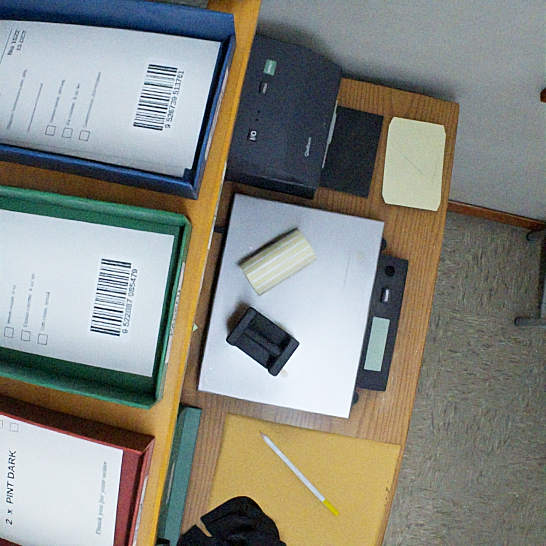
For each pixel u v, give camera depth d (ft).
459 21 2.521
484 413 5.976
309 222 2.990
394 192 3.163
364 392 3.086
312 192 2.975
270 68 2.693
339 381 2.922
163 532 2.911
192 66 1.446
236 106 1.473
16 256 1.418
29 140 1.429
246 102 2.683
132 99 1.438
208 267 3.140
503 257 6.120
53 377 1.334
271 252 2.795
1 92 1.441
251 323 2.788
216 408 3.077
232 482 3.040
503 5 2.279
